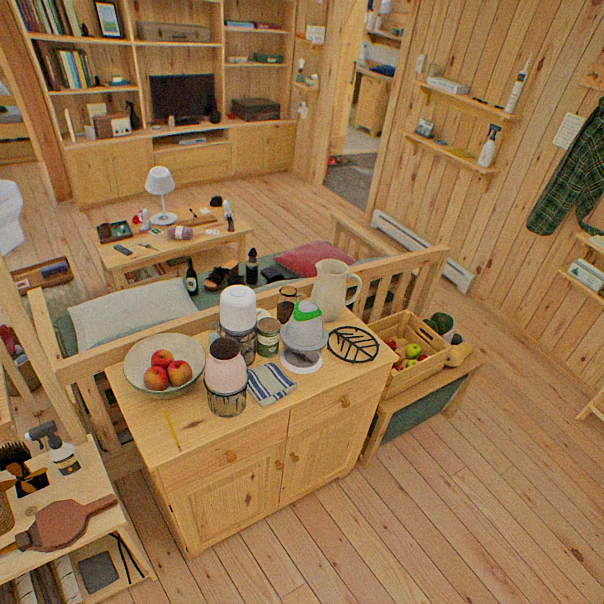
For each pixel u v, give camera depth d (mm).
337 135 4861
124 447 1667
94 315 1793
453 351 1889
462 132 2644
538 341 2857
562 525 1995
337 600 1668
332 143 4900
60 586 1455
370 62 5920
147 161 3514
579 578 1811
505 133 2368
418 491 2045
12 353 2091
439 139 2824
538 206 2309
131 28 2836
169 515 1476
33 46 2774
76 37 2747
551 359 2810
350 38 3992
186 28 3033
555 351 2769
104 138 3165
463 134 2645
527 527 1971
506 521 1983
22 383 1864
